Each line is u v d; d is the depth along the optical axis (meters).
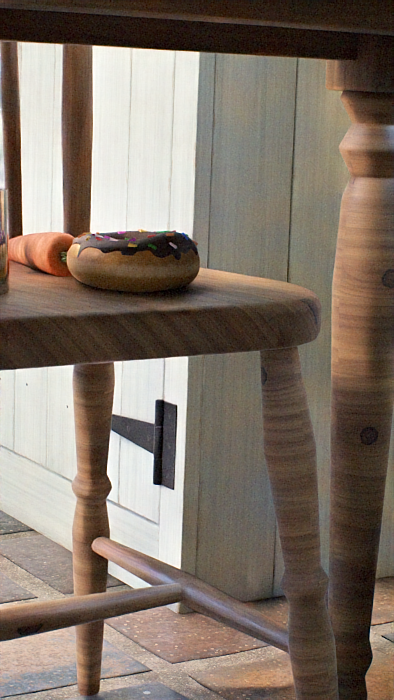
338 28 0.733
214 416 1.720
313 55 1.223
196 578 1.290
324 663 1.144
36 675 1.537
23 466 2.071
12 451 2.109
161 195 1.718
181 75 1.667
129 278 1.068
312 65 1.717
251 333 1.040
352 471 1.307
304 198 1.740
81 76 1.355
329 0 0.714
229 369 1.721
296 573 1.139
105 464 1.402
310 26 0.726
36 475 2.037
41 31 1.091
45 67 1.948
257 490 1.770
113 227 1.817
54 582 1.837
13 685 1.508
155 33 1.141
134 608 1.257
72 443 1.941
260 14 0.694
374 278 1.273
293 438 1.119
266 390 1.125
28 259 1.185
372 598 1.341
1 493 2.138
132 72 1.759
